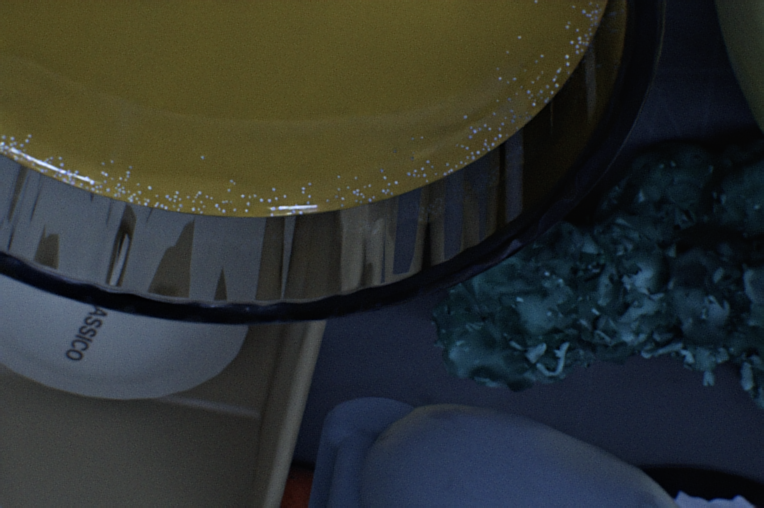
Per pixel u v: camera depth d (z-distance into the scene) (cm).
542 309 30.5
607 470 6.6
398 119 16.9
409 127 17.0
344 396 36.7
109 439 35.8
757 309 29.1
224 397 36.5
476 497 6.1
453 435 6.5
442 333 31.7
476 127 16.9
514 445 6.5
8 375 36.3
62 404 36.1
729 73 29.9
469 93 16.6
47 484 34.9
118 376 34.7
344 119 17.0
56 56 16.6
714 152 30.5
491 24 16.0
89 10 16.2
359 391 36.6
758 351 29.4
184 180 17.7
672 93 30.3
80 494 34.9
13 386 36.2
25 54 16.6
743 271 28.6
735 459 37.3
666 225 29.7
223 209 17.7
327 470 6.7
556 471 6.4
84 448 35.5
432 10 15.9
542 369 31.5
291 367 29.0
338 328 35.2
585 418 36.7
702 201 29.9
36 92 17.0
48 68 16.8
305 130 17.1
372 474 6.3
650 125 30.8
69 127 17.3
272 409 33.3
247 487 35.6
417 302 34.5
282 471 30.1
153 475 35.4
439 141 17.0
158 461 35.7
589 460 6.7
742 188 29.2
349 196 17.5
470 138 16.9
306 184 17.6
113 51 16.5
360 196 17.5
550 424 36.9
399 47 16.3
